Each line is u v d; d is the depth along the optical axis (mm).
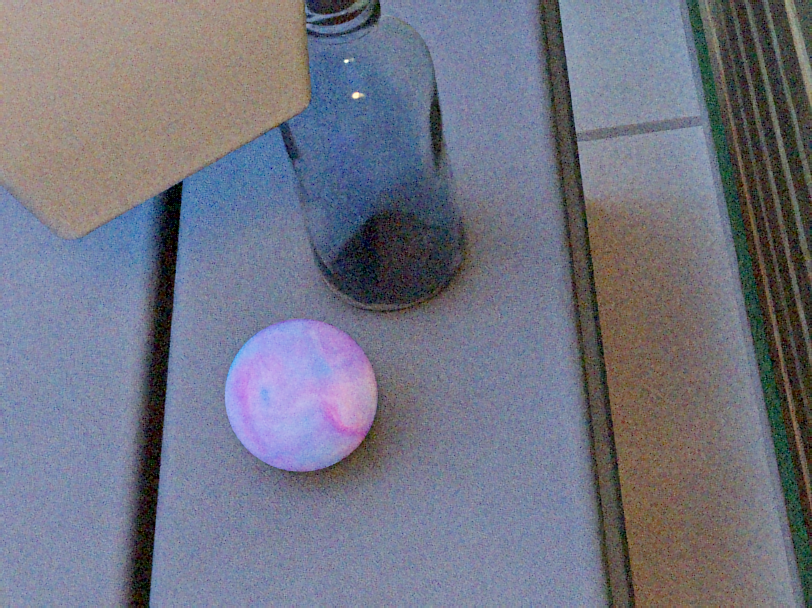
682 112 1418
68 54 396
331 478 497
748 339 1264
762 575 1138
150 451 525
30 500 508
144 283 557
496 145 573
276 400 475
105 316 549
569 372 510
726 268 1307
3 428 526
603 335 1283
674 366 1256
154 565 489
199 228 568
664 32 1482
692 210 1349
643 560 1158
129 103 410
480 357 517
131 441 517
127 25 398
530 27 608
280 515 492
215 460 507
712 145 1392
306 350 478
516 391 507
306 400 475
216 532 491
